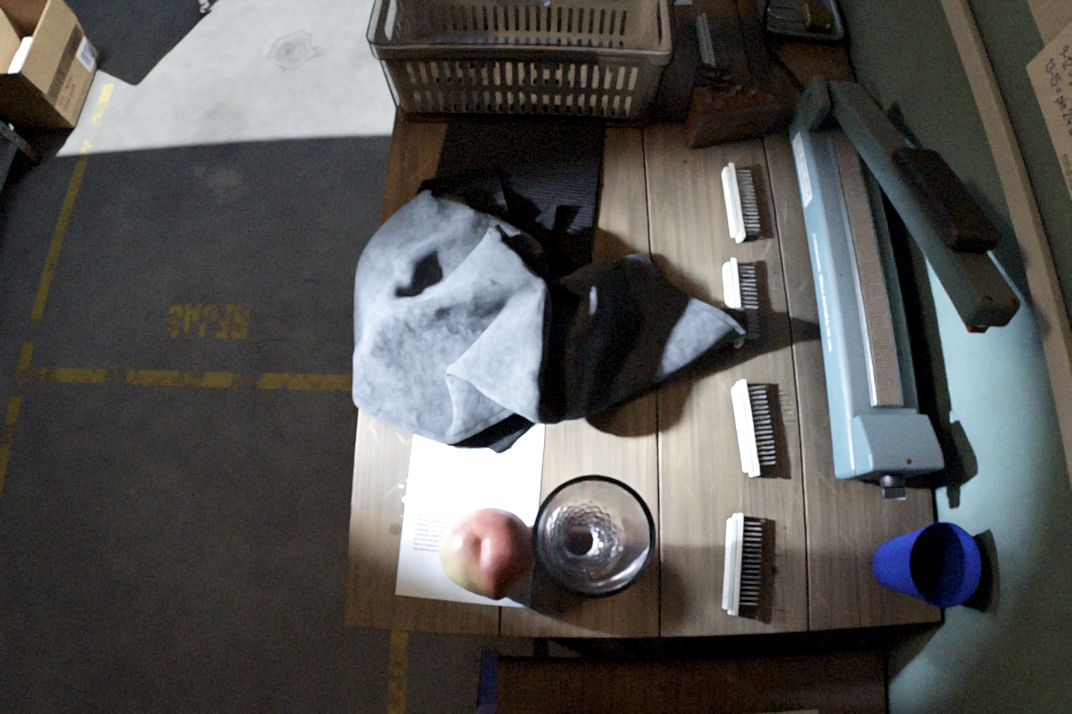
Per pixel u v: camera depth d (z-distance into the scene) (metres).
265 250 1.674
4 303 1.652
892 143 0.546
